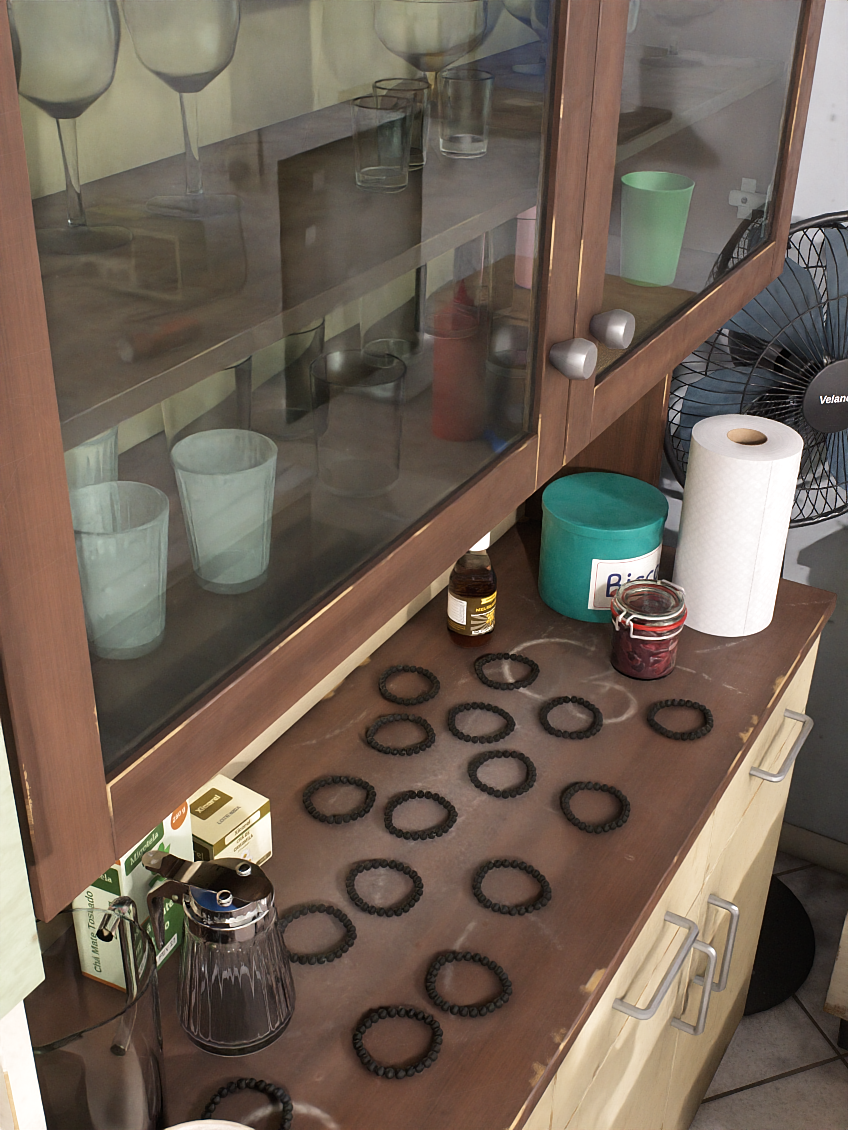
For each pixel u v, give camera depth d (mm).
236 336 701
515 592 1666
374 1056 1062
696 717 1453
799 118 1412
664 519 1578
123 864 1037
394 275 826
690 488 1541
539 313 977
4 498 544
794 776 2444
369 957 1150
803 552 2240
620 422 1695
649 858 1262
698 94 1257
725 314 1370
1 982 473
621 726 1436
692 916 1459
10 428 537
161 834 1083
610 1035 1259
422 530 891
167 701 782
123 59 948
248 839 1211
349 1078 1043
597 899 1215
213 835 1177
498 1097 1031
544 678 1509
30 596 574
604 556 1561
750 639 1586
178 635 841
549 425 1035
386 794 1333
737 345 1850
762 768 1593
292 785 1342
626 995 1272
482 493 960
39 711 600
